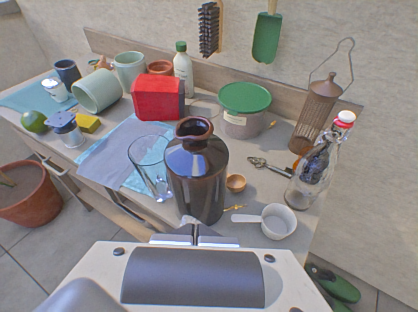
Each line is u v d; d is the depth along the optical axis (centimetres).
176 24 79.6
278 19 58.0
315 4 54.8
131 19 89.2
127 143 67.2
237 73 74.9
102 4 92.3
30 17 128.5
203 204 42.1
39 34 135.6
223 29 71.5
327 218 104.5
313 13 56.2
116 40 96.3
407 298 111.6
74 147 67.1
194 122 36.9
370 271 113.4
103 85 72.7
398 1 47.2
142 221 108.1
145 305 8.8
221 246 14.1
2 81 136.3
